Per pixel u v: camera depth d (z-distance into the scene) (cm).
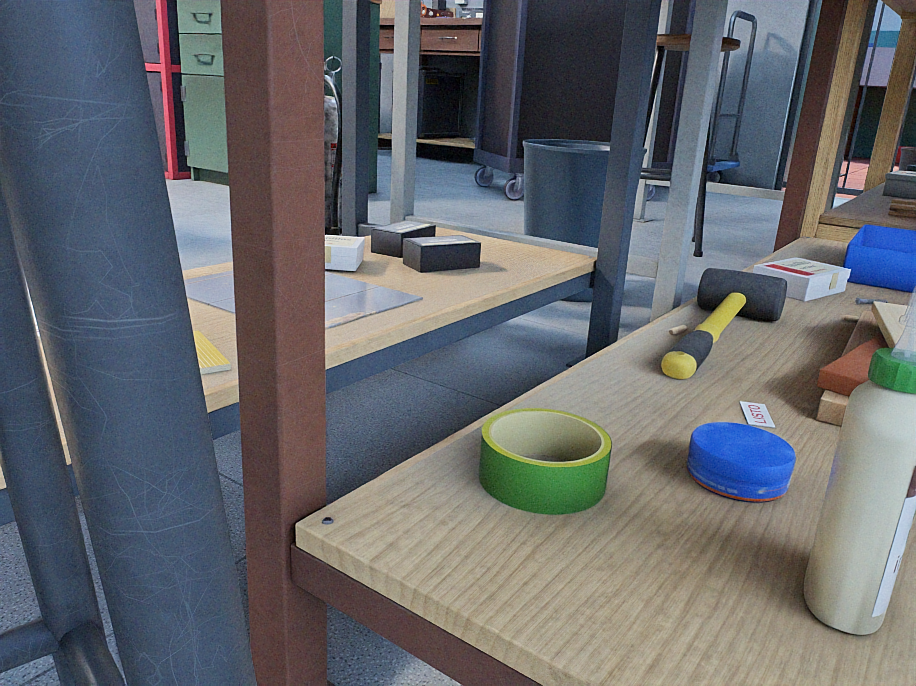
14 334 25.9
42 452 28.0
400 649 62.5
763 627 39.7
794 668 37.0
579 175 156.6
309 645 51.9
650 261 133.6
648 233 254.9
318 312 44.9
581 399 67.7
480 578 42.4
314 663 52.8
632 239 242.9
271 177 39.8
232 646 12.9
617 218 118.5
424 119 453.6
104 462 11.0
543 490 48.6
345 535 45.7
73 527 30.2
